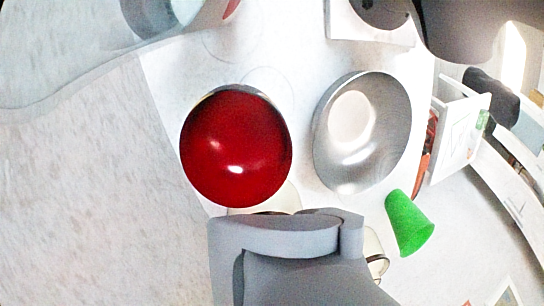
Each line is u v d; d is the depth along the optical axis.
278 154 0.219
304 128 0.256
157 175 0.194
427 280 0.823
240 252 0.091
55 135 0.059
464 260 0.782
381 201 0.362
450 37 0.086
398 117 0.225
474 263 0.728
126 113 0.149
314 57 0.212
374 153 0.264
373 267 0.314
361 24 0.182
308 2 0.179
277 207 0.217
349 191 0.246
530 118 0.906
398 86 0.187
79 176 0.081
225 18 0.119
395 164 0.235
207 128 0.206
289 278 0.060
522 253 0.508
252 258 0.081
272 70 0.213
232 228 0.096
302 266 0.071
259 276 0.069
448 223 1.012
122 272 0.105
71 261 0.057
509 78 1.235
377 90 0.226
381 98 0.232
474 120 0.791
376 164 0.258
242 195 0.219
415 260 0.942
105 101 0.117
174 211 0.215
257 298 0.061
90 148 0.096
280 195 0.233
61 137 0.065
